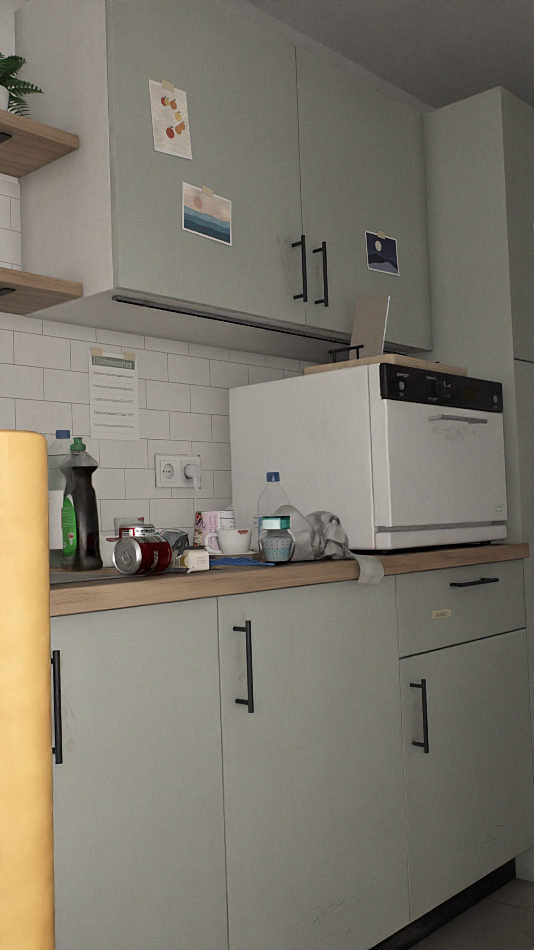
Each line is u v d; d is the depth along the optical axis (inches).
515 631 94.23
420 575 81.76
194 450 94.08
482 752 87.94
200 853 60.49
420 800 79.74
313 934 68.35
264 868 64.88
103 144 72.22
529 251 101.58
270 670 66.52
